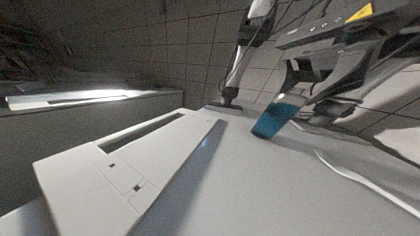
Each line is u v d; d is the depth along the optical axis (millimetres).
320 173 162
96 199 92
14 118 262
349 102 280
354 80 137
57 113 322
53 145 343
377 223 106
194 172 137
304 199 120
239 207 105
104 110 435
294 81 213
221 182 128
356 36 134
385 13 81
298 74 200
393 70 231
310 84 521
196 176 132
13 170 292
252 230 89
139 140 177
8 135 264
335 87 148
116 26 977
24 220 79
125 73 1312
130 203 92
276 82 586
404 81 306
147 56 975
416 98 272
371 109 352
